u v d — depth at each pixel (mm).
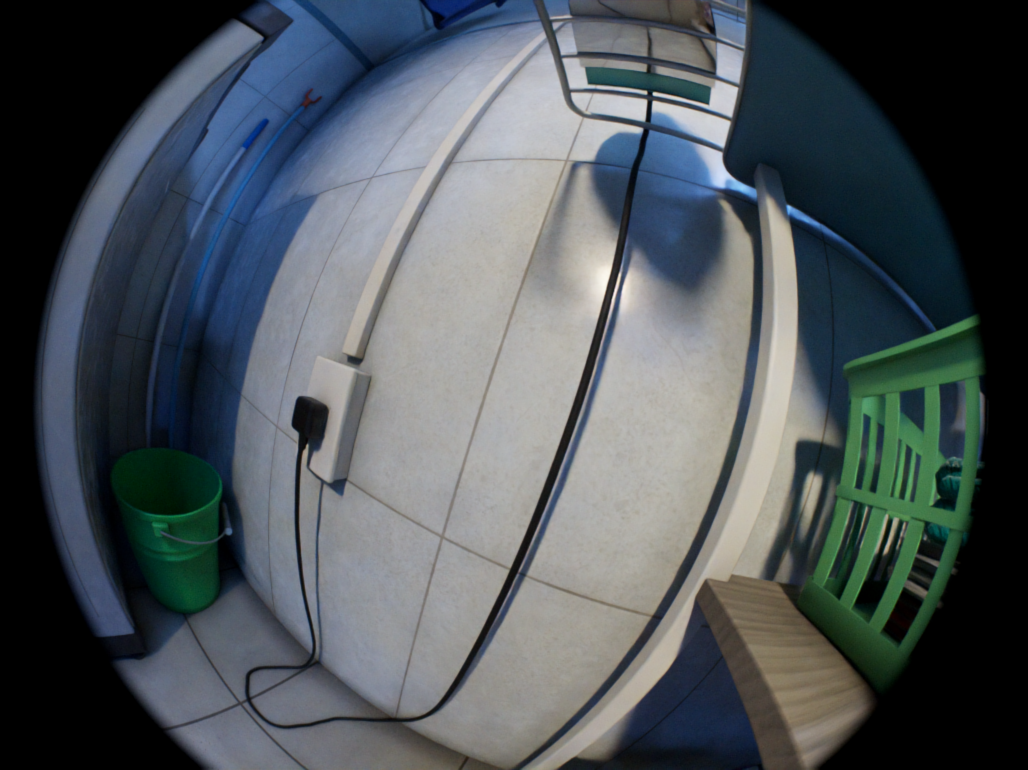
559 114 248
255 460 355
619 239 172
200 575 239
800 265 164
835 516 85
